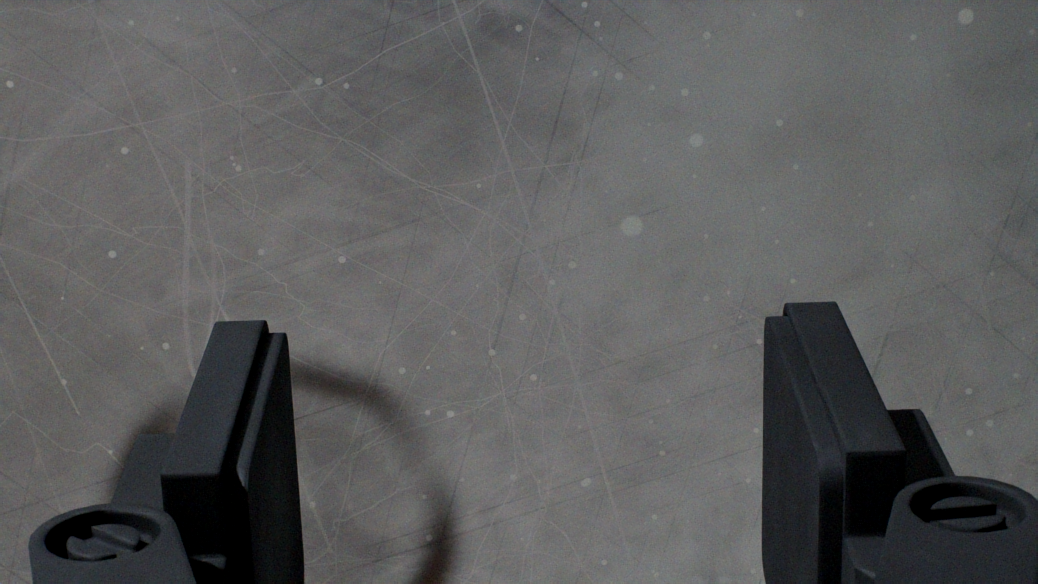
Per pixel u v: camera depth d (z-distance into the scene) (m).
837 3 0.296
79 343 0.311
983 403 0.318
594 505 0.323
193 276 0.308
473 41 0.297
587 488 0.321
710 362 0.315
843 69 0.300
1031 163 0.305
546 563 0.326
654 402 0.317
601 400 0.316
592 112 0.301
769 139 0.303
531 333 0.312
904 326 0.314
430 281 0.309
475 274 0.309
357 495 0.321
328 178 0.303
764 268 0.310
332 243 0.306
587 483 0.321
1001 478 0.323
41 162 0.301
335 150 0.302
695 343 0.314
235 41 0.296
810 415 0.182
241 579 0.177
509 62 0.298
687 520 0.324
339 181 0.303
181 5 0.294
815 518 0.177
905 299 0.312
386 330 0.311
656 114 0.301
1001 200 0.307
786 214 0.307
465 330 0.312
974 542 0.161
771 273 0.310
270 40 0.296
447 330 0.312
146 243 0.306
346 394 0.314
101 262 0.306
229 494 0.174
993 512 0.169
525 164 0.303
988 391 0.318
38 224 0.304
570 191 0.305
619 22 0.296
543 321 0.312
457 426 0.317
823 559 0.176
